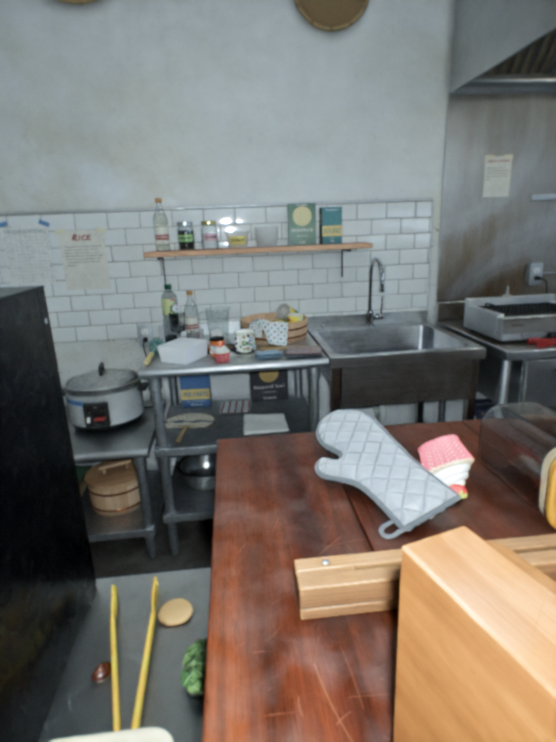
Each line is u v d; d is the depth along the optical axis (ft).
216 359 6.292
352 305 8.144
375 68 7.164
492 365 7.147
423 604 0.813
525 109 7.529
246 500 2.063
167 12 6.694
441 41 7.152
